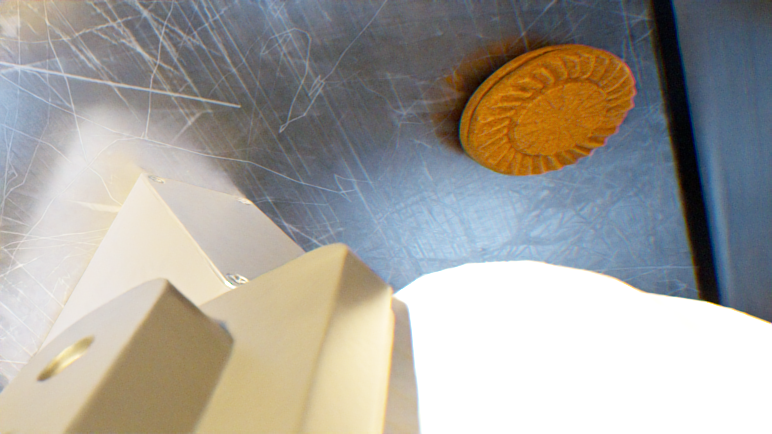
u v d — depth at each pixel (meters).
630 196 0.231
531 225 0.233
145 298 0.050
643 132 0.217
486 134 0.197
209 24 0.179
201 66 0.186
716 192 0.227
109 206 0.207
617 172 0.225
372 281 0.051
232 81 0.189
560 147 0.200
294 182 0.211
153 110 0.191
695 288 0.262
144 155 0.199
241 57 0.186
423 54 0.192
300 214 0.218
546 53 0.189
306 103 0.196
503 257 0.240
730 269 0.248
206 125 0.196
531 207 0.229
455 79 0.198
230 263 0.155
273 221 0.218
